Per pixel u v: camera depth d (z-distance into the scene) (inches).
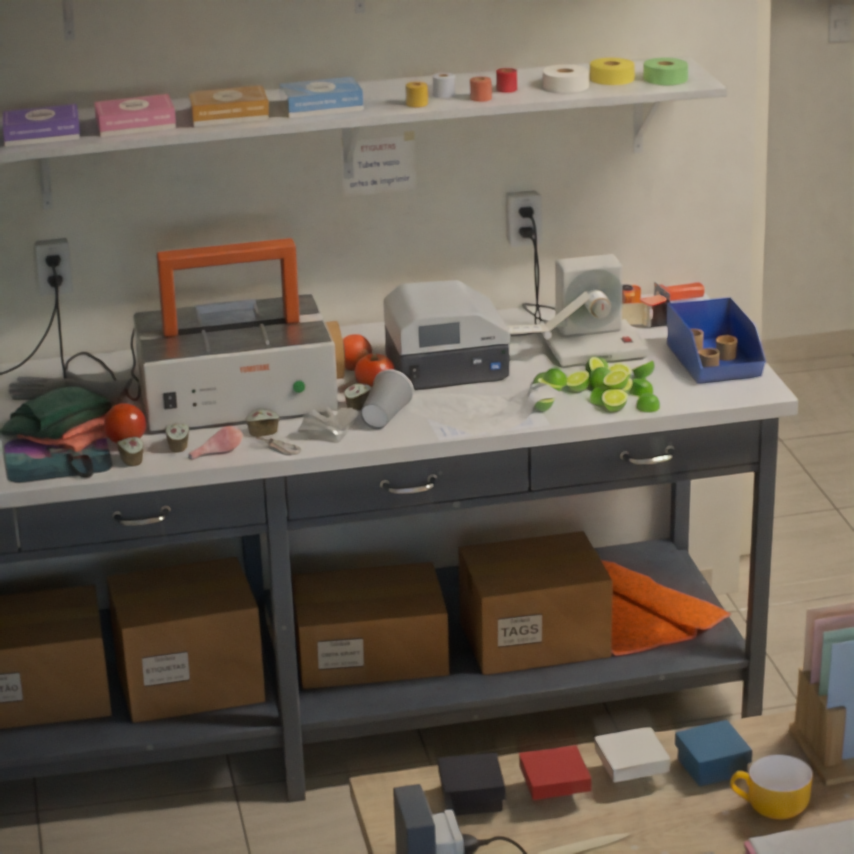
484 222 190.09
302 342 171.06
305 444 168.95
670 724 191.02
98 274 184.47
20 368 184.32
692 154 191.53
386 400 170.57
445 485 171.89
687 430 174.50
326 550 200.50
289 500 169.51
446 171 187.32
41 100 176.93
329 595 185.69
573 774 121.34
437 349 176.28
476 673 185.23
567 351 181.30
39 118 169.58
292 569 200.58
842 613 124.72
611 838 118.40
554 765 122.24
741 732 127.93
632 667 185.30
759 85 196.99
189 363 169.18
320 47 180.22
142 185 181.98
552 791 120.78
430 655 183.89
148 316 177.08
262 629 194.36
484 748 188.46
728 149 192.06
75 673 177.75
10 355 185.81
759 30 194.68
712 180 193.02
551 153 188.67
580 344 182.60
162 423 170.83
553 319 181.71
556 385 175.16
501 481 172.81
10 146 168.93
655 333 187.38
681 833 118.79
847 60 248.77
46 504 165.20
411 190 187.38
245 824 178.76
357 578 188.34
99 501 166.06
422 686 183.55
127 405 168.49
